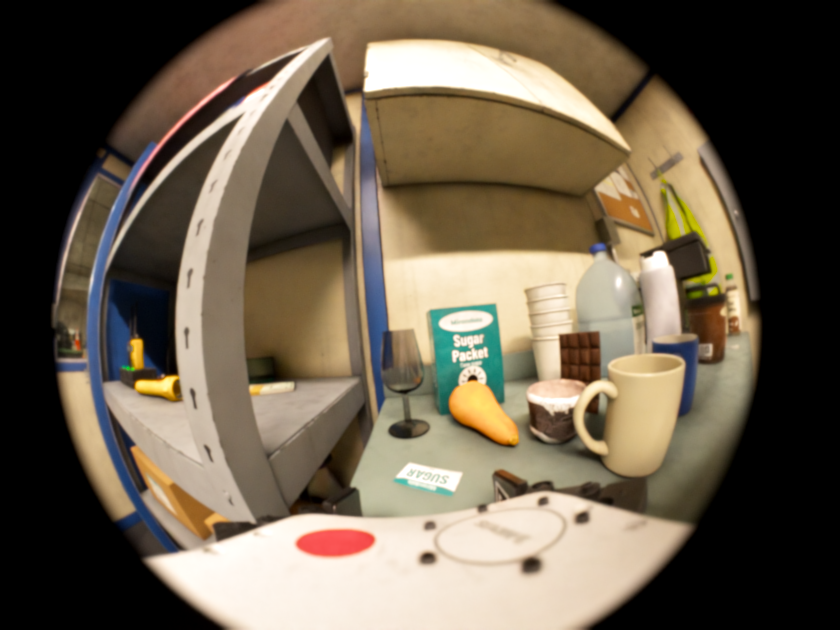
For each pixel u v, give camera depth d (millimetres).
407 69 208
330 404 257
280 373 483
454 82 199
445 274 486
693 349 65
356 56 356
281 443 137
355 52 331
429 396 432
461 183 503
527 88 200
